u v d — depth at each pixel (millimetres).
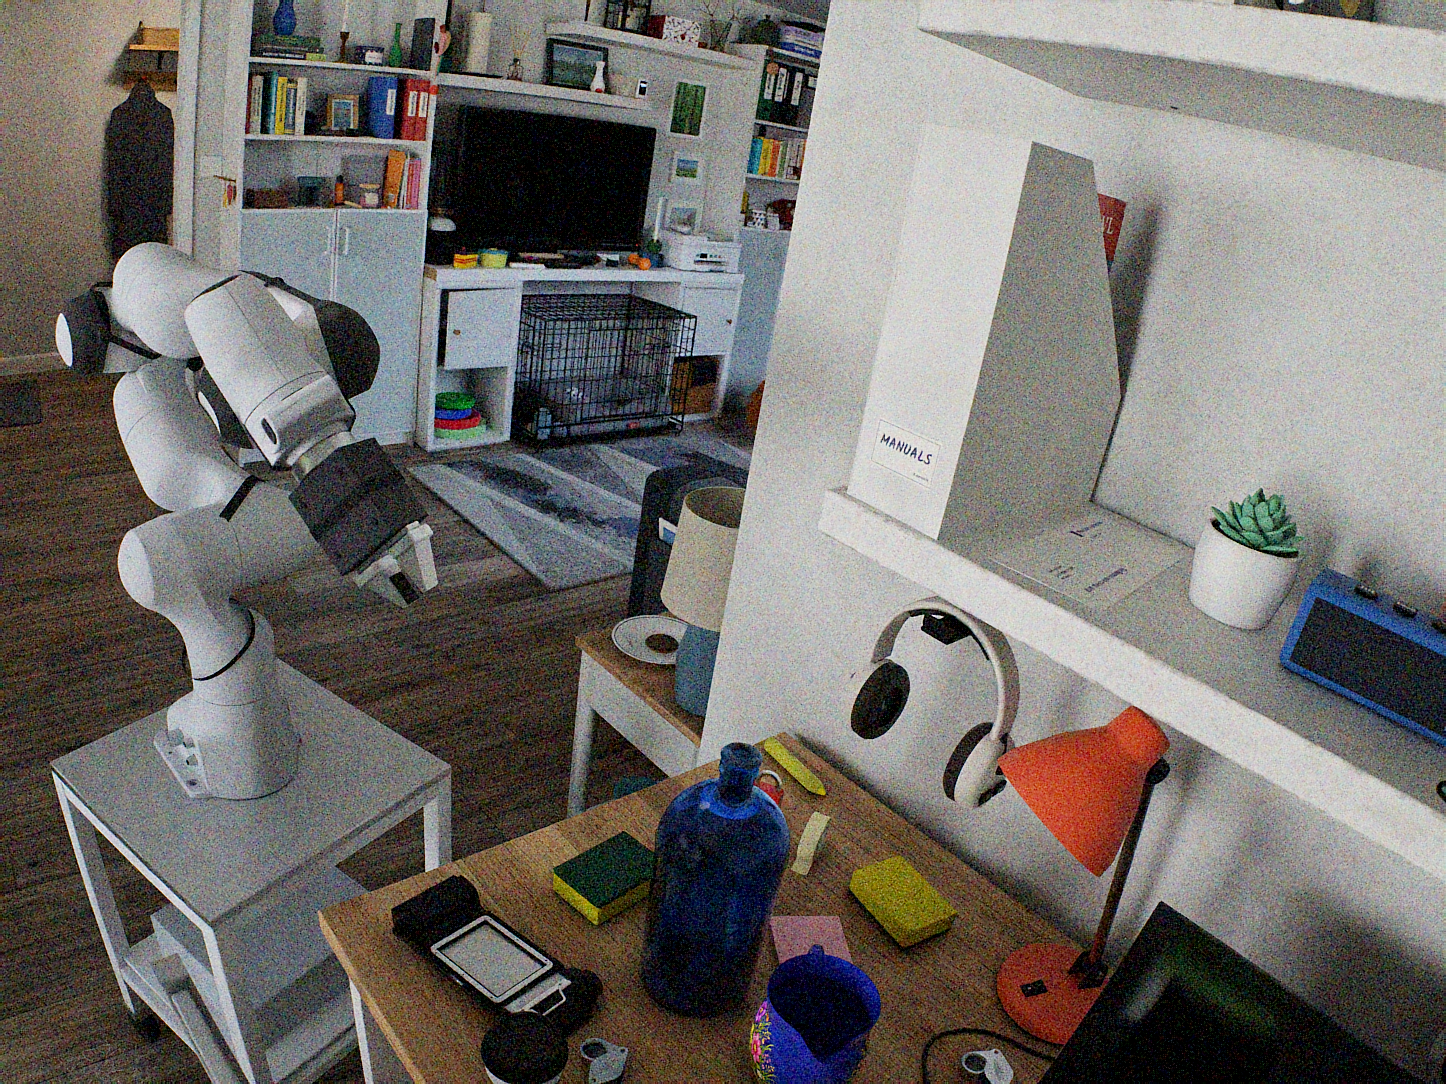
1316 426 713
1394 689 545
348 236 3463
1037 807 684
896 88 968
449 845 1329
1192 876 863
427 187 3645
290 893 1048
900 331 722
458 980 774
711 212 4926
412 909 830
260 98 3073
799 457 1185
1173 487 826
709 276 4671
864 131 1013
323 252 3458
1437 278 612
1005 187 625
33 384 4149
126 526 2991
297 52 3073
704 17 4436
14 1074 1216
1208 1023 644
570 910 911
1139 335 823
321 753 1240
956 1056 802
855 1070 702
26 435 3573
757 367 5339
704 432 4870
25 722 1990
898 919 922
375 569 785
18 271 4098
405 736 2263
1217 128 723
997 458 737
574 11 3979
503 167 3919
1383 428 669
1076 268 701
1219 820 834
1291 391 724
